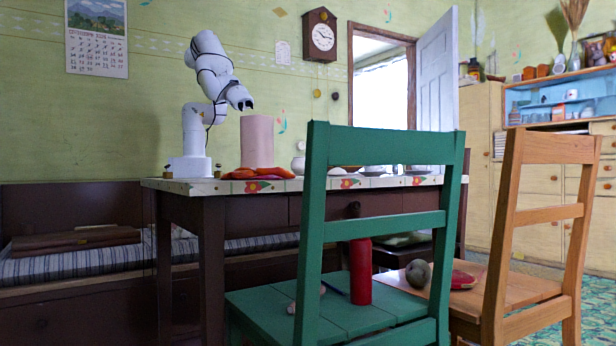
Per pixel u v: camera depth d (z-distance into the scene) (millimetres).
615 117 2639
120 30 2156
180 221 1164
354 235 700
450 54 2723
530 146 794
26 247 1452
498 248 793
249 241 1855
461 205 1638
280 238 1944
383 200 1227
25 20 1928
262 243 1878
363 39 4598
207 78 1209
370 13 3163
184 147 1391
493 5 3760
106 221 2087
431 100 3123
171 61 2312
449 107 2752
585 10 2861
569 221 2758
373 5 3180
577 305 1007
